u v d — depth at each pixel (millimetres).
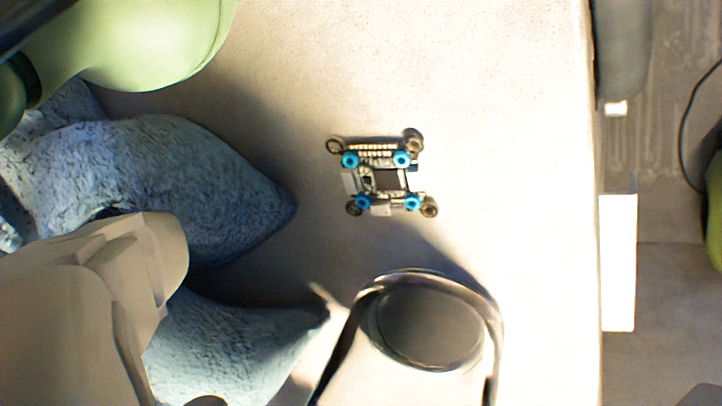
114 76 163
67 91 237
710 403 73
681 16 1023
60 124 231
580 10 178
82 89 242
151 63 159
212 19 161
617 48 441
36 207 235
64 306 69
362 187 244
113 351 67
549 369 290
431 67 204
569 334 270
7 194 306
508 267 254
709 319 1172
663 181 1250
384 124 225
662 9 1026
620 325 450
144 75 163
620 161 1250
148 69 161
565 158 212
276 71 223
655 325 1197
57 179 217
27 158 232
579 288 250
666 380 1101
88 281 80
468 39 194
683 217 1292
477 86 204
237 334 262
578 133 204
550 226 234
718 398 74
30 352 58
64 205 216
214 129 251
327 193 256
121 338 71
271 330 272
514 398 314
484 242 249
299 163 249
